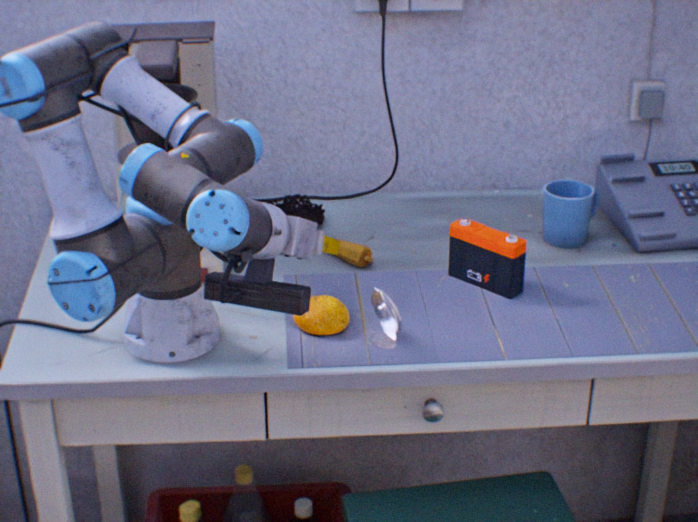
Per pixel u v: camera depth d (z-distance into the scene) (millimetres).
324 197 1990
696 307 1669
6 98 1326
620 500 2387
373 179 2026
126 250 1402
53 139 1347
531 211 1957
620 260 1801
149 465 2256
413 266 1780
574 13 1919
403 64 1937
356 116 1972
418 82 1953
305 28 1897
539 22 1922
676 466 2359
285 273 1758
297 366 1529
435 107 1975
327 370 1523
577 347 1572
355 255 1760
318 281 1734
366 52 1923
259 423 1588
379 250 1827
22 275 2054
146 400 1558
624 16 1927
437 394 1586
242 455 2261
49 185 1370
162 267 1462
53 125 1338
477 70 1952
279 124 1967
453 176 2035
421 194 2015
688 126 2025
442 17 1906
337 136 1985
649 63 1962
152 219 1465
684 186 1915
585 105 1994
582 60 1957
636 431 2311
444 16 1906
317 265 1782
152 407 1563
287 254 1379
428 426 1609
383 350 1565
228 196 1238
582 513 2393
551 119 2001
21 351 1557
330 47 1915
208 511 2145
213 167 1326
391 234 1877
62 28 1863
